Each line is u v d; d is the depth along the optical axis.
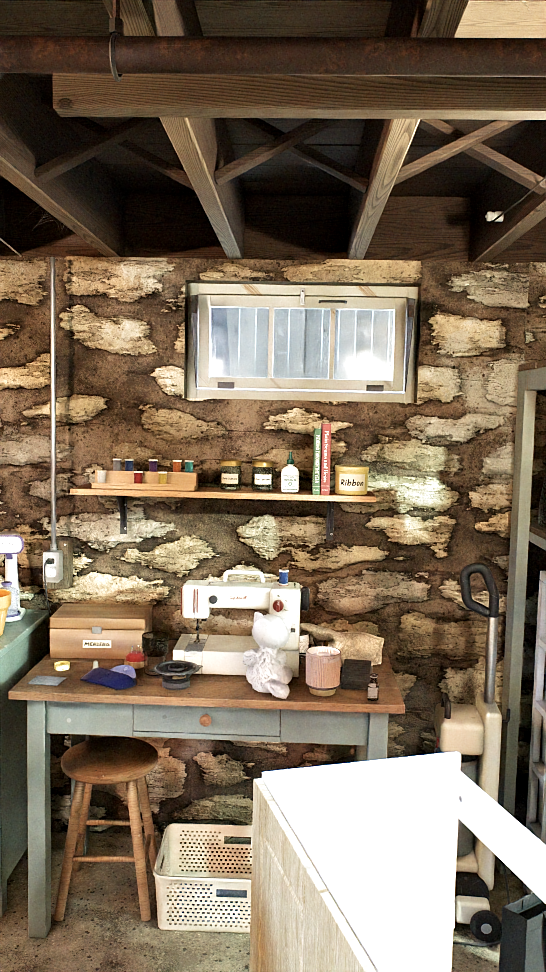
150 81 1.115
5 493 2.840
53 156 2.016
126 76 1.115
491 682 2.480
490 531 2.764
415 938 1.756
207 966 2.248
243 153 2.362
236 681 2.371
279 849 1.454
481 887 2.440
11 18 1.569
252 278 2.737
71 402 2.777
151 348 2.765
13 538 2.589
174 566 2.824
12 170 1.758
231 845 2.662
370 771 1.686
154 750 2.568
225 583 2.481
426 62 0.968
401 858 1.727
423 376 2.734
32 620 2.653
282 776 1.633
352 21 1.551
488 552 2.772
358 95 1.104
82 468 2.816
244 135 2.213
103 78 1.117
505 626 2.802
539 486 2.748
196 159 1.652
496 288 2.685
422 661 2.829
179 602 2.841
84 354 2.781
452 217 2.785
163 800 2.914
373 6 1.492
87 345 2.773
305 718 2.273
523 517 2.612
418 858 1.738
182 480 2.651
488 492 2.742
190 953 2.300
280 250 2.820
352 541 2.800
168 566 2.825
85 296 2.759
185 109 1.122
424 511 2.779
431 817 1.737
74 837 2.439
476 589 2.791
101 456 2.809
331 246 2.811
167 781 2.895
